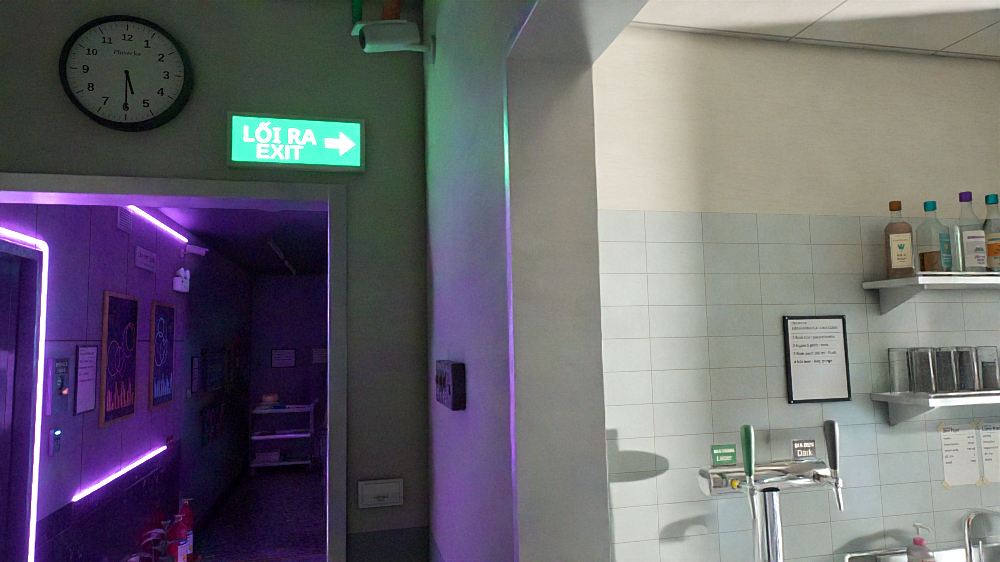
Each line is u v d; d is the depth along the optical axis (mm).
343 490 1709
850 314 2155
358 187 1805
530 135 882
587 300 879
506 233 900
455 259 1327
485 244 1038
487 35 1021
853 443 2111
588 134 903
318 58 1812
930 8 2003
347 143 1783
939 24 2109
